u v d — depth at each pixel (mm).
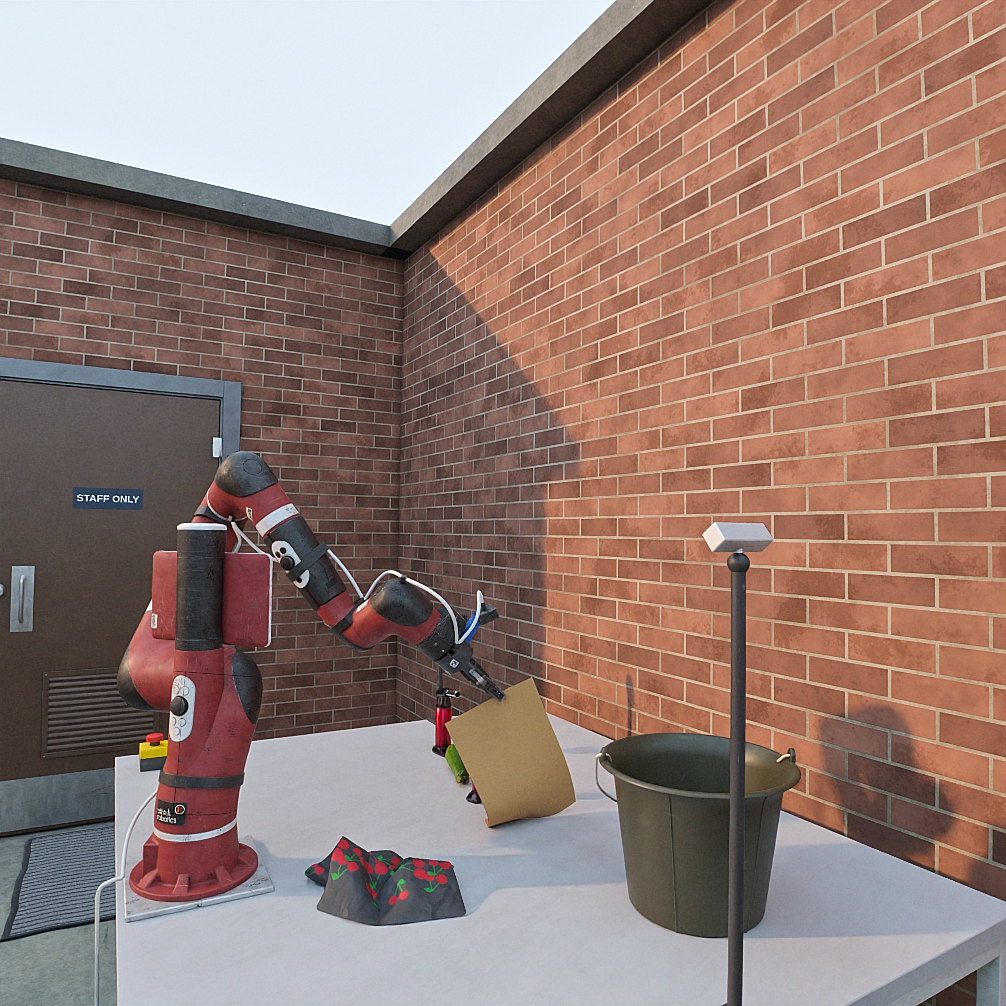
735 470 1937
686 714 2065
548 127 2743
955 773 1407
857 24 1642
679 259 2151
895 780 1515
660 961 979
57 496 3217
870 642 1579
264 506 1408
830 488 1681
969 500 1405
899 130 1550
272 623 3691
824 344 1706
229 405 3605
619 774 1080
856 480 1623
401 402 4093
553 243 2761
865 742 1580
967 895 1153
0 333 3120
